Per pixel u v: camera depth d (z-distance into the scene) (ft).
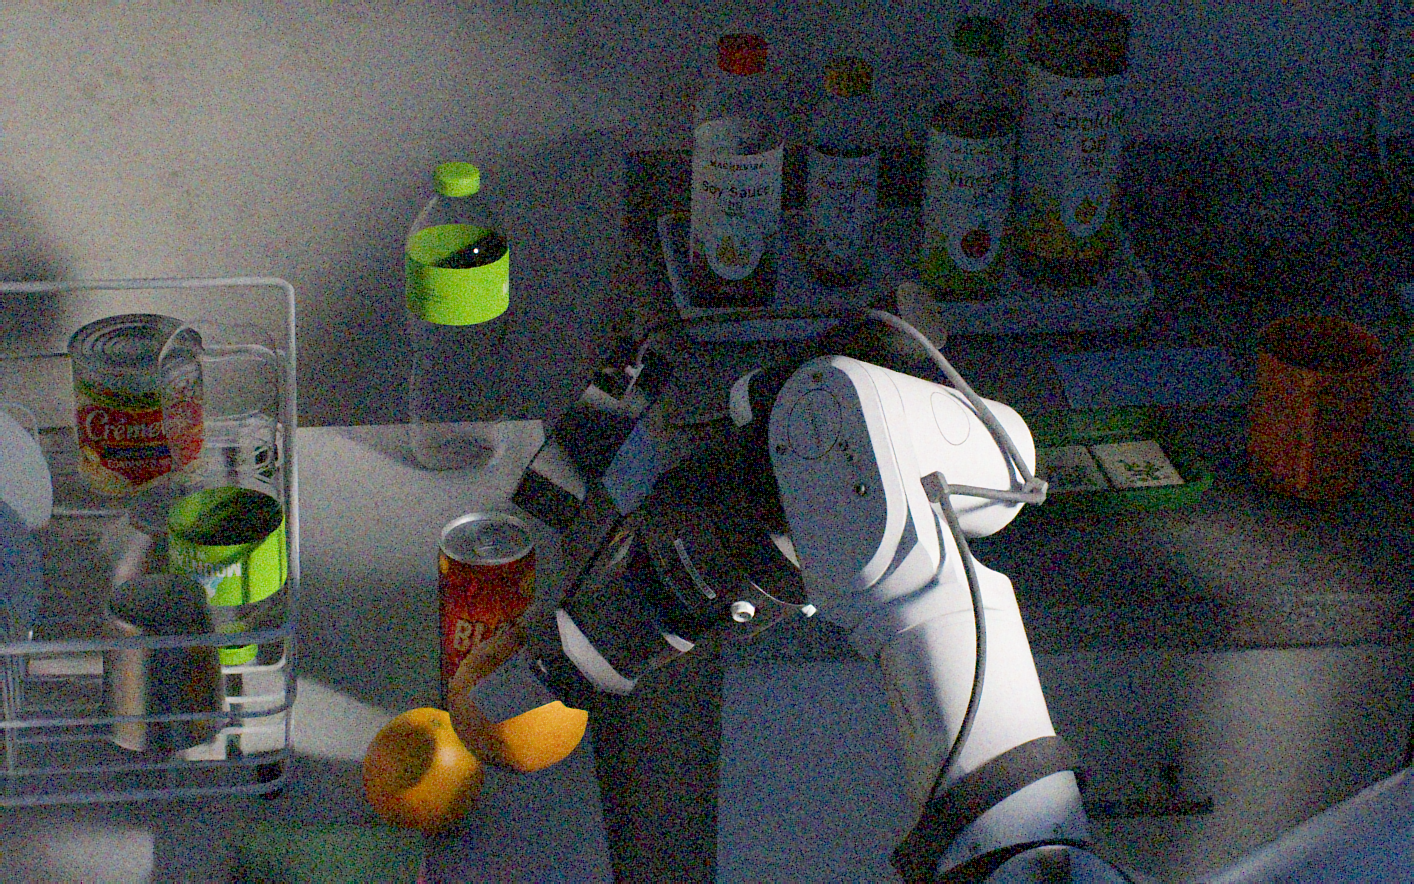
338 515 6.562
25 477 5.970
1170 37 7.771
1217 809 6.720
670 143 7.741
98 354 6.387
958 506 4.720
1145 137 7.896
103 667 5.687
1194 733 6.614
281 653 6.108
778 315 4.752
